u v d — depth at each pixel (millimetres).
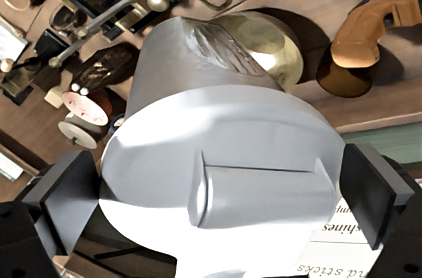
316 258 378
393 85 504
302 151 104
